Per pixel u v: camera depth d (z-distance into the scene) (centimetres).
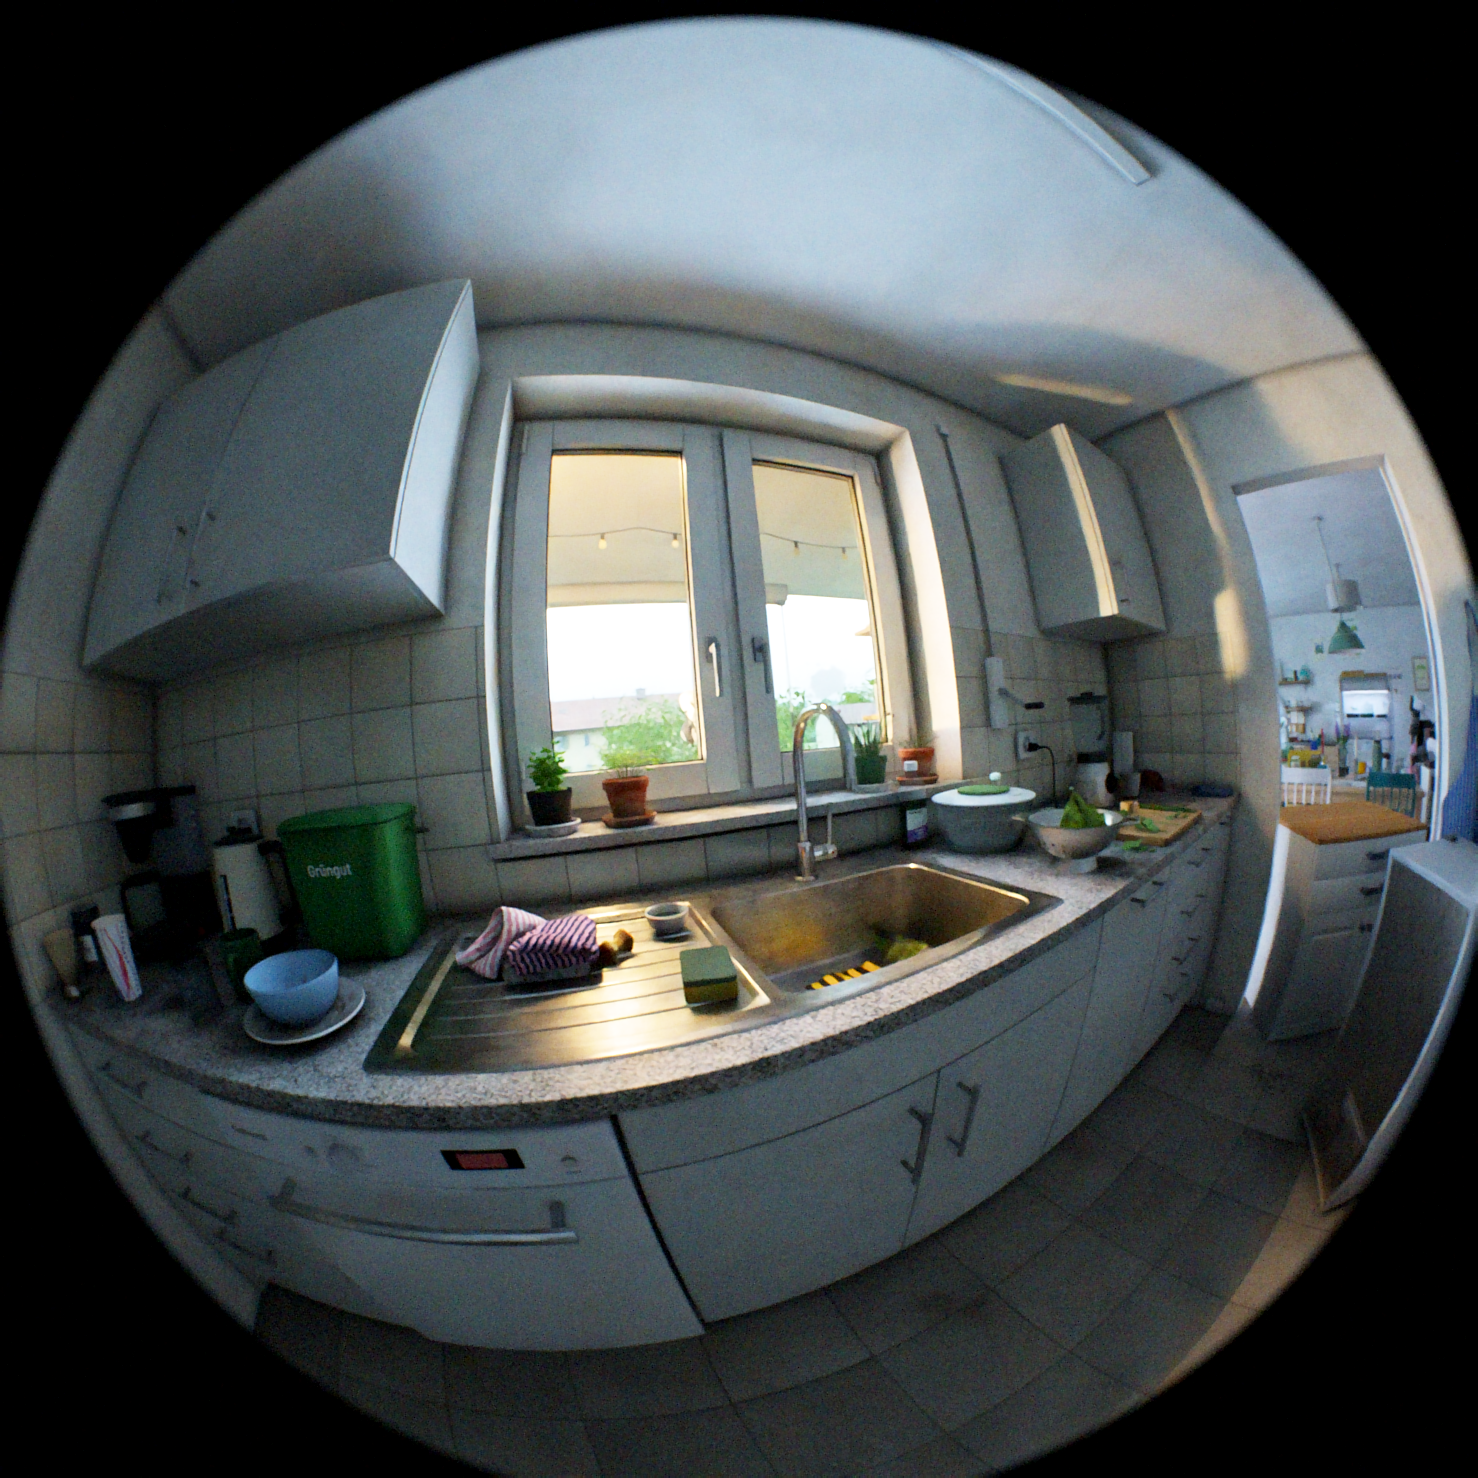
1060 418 123.1
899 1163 52.1
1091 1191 60.7
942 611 125.2
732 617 121.8
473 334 62.1
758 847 105.4
